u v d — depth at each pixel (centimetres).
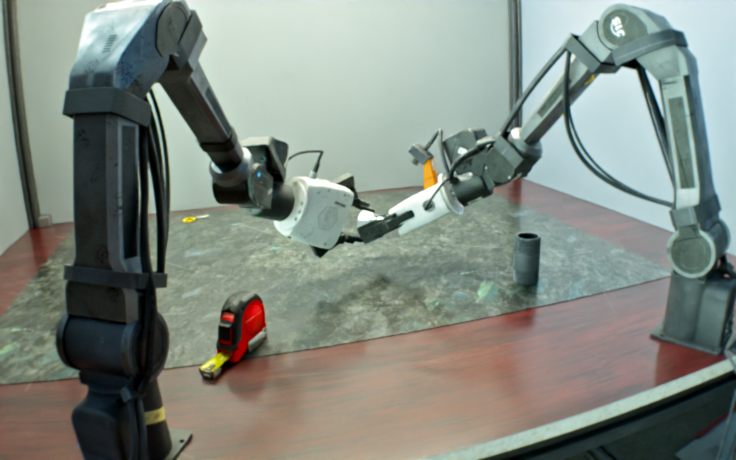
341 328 72.5
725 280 58.9
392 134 151.2
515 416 51.5
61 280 91.6
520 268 82.9
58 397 55.6
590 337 65.8
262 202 71.1
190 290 86.7
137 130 44.0
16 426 49.6
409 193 147.8
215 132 60.2
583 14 124.1
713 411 163.8
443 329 71.0
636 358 59.7
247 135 140.4
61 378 59.5
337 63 142.6
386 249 103.5
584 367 59.1
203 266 97.7
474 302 78.5
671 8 96.7
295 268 95.4
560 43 135.0
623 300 75.5
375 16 142.5
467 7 148.8
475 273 89.5
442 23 147.9
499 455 50.2
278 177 77.6
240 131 139.7
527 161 77.2
